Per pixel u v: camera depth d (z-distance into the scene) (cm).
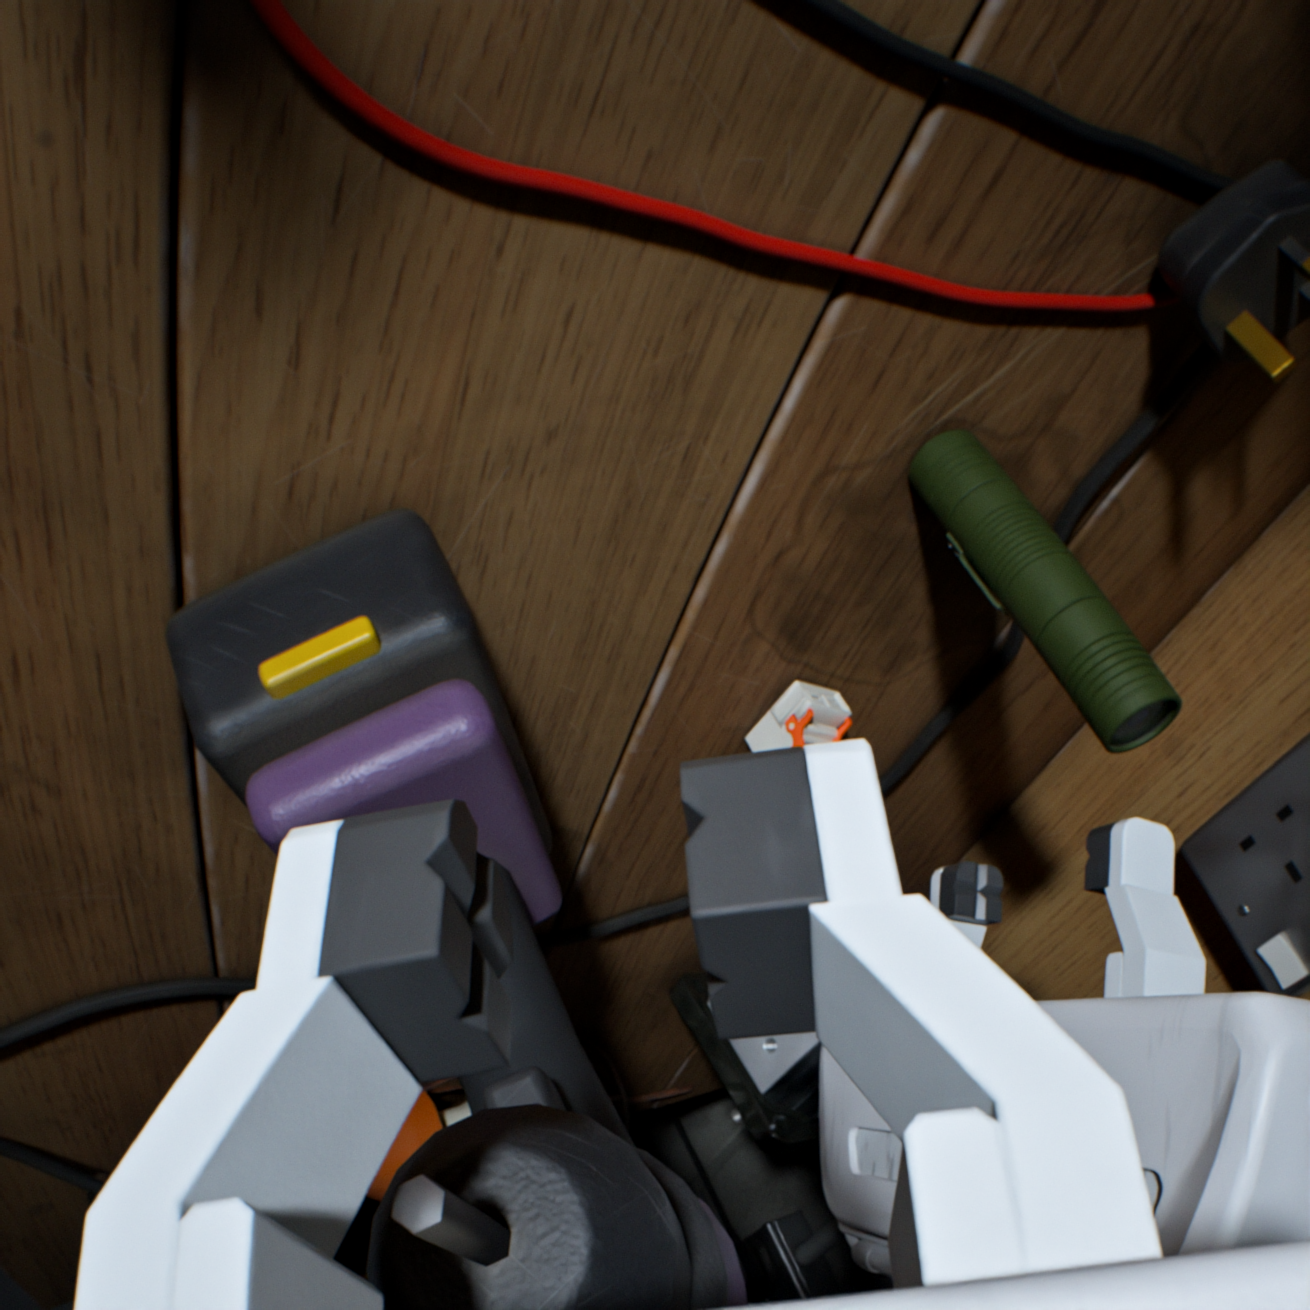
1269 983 40.5
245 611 20.3
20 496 16.0
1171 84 16.2
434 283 16.2
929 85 15.2
